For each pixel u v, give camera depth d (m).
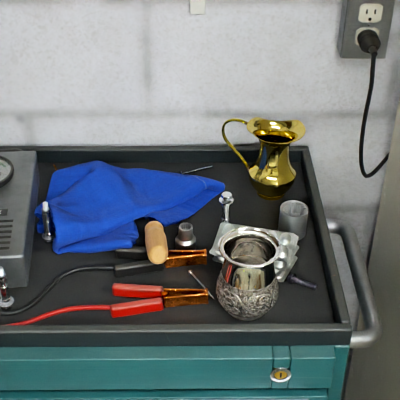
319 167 1.457
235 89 1.360
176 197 1.264
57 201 1.214
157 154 1.370
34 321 1.069
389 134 1.419
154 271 1.148
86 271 1.155
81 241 1.188
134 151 1.365
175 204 1.261
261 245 1.070
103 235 1.194
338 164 1.454
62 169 1.313
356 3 1.226
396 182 1.352
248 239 1.070
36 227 1.234
